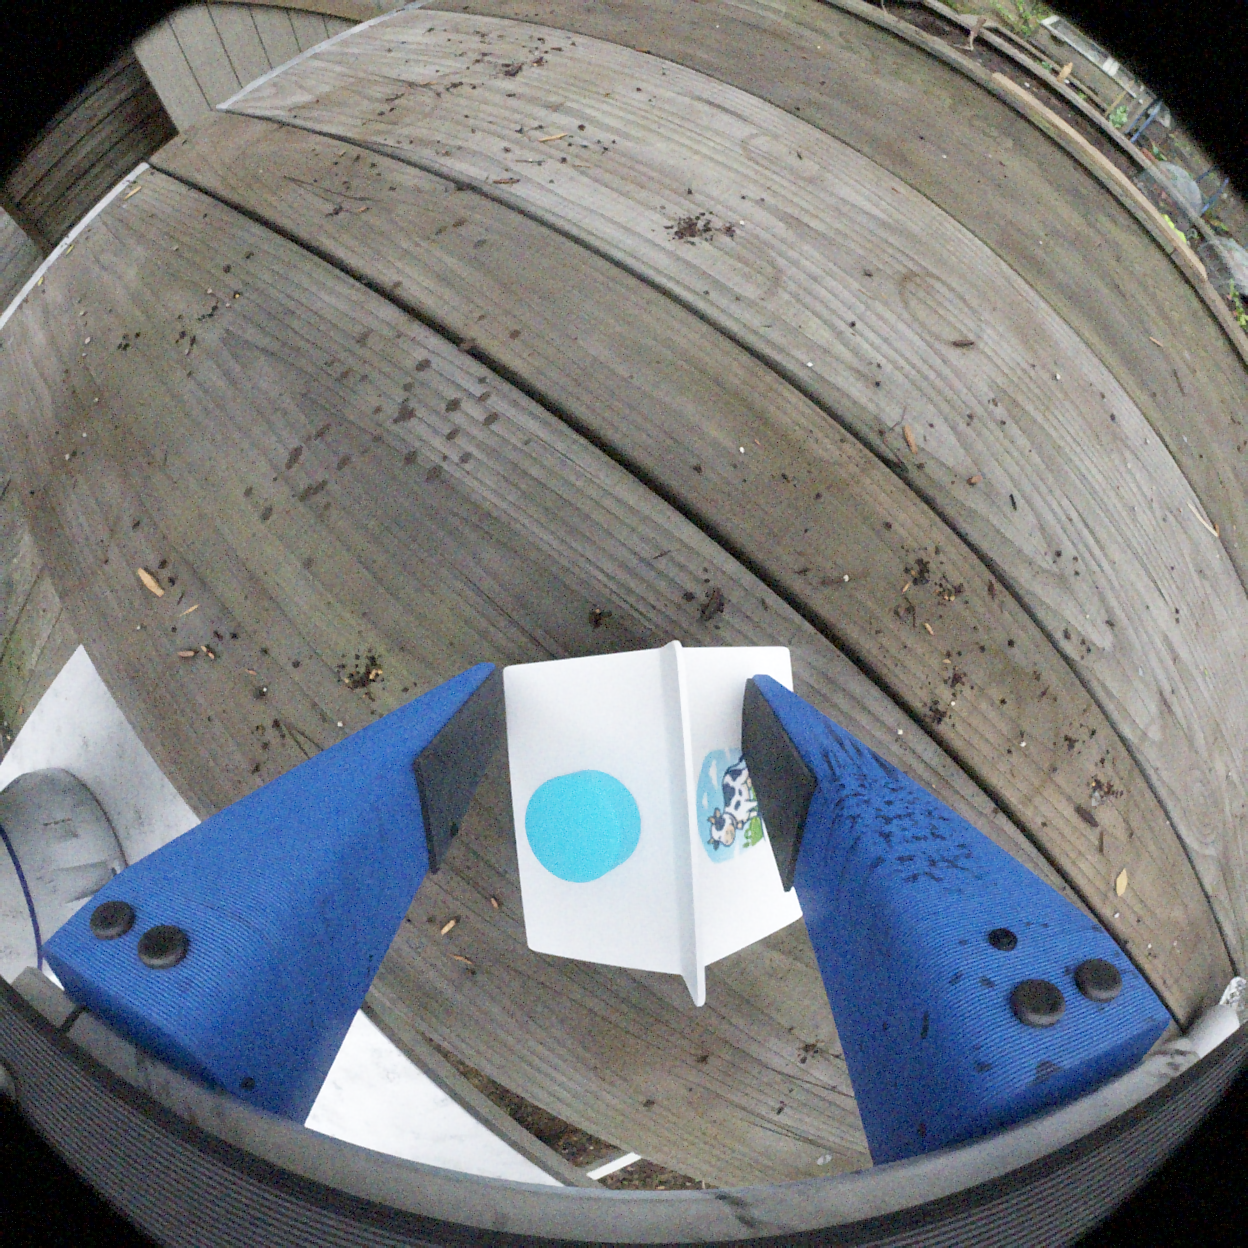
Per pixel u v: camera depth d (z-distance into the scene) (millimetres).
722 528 204
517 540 198
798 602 206
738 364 214
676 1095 173
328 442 198
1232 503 244
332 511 195
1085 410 231
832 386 216
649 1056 175
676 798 87
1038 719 203
